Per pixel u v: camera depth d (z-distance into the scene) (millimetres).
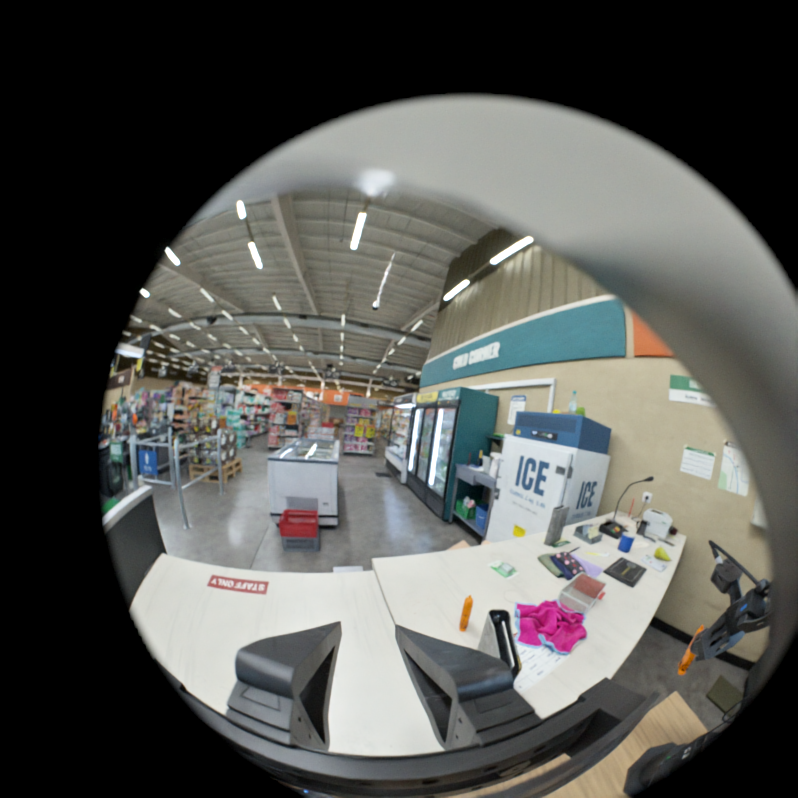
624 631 446
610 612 542
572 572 742
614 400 1896
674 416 1381
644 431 1638
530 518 1819
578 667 349
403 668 329
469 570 756
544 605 551
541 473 1753
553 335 2490
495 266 3699
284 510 1859
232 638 190
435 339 6024
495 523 2195
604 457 1827
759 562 541
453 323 5148
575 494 1661
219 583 299
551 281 2495
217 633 169
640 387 1648
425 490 3887
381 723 186
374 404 7616
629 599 596
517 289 3118
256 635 244
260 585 390
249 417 6498
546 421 1865
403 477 4847
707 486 1112
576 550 993
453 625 488
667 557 851
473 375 4083
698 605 951
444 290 5927
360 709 202
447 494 3254
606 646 402
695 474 1214
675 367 1319
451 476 3225
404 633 88
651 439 1580
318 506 2249
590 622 507
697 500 1181
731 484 915
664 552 865
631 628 451
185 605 145
